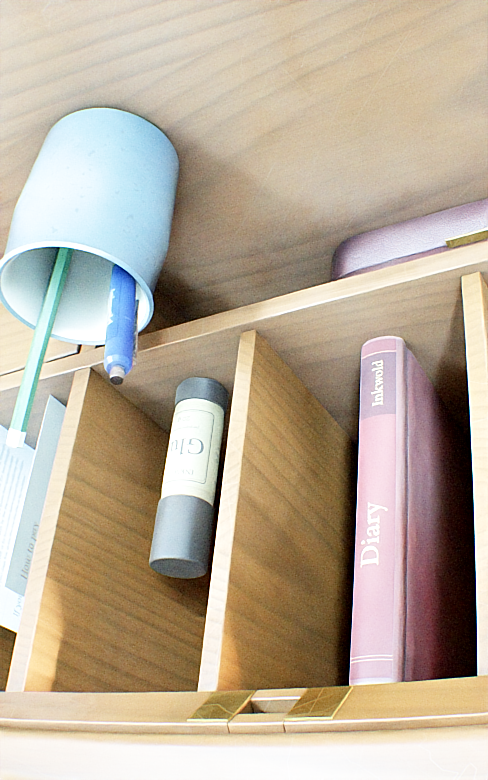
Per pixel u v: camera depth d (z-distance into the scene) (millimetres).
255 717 220
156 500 434
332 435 421
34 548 400
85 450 392
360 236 423
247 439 343
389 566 308
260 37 332
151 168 360
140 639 397
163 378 411
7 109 374
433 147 373
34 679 331
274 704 230
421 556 331
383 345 363
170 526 364
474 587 393
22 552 392
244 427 344
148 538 421
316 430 405
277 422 370
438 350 371
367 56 335
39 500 411
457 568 373
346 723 205
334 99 356
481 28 317
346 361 385
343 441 432
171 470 382
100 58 347
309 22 324
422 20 317
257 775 204
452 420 413
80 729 245
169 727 229
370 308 352
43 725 251
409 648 301
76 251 400
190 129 378
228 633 301
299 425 389
